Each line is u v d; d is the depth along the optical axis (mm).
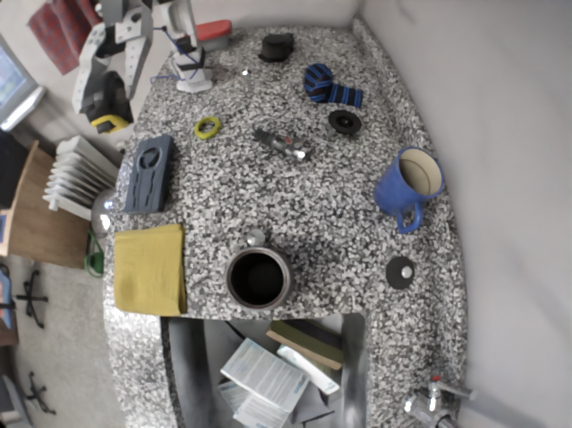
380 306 295
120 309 267
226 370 309
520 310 140
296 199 344
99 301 1031
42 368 680
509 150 165
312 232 328
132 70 141
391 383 252
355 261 316
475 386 170
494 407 116
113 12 94
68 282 1037
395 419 226
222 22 441
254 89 423
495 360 154
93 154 864
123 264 291
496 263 193
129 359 244
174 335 307
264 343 445
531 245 139
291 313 290
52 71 379
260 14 491
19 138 560
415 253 322
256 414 283
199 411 301
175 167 357
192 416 267
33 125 557
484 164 212
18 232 505
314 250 320
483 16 125
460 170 264
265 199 343
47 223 750
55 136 723
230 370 312
